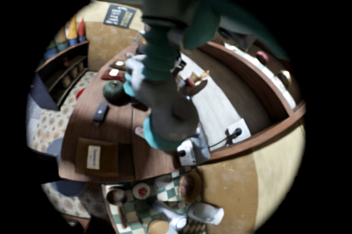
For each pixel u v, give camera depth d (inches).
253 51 4.90
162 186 9.78
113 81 6.56
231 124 11.08
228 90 11.65
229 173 9.62
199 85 18.21
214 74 14.22
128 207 5.95
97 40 19.81
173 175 12.64
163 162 7.62
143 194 7.10
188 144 7.58
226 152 6.87
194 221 7.74
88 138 4.52
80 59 20.12
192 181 12.54
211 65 14.66
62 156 2.21
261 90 4.61
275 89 2.14
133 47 21.83
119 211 4.46
